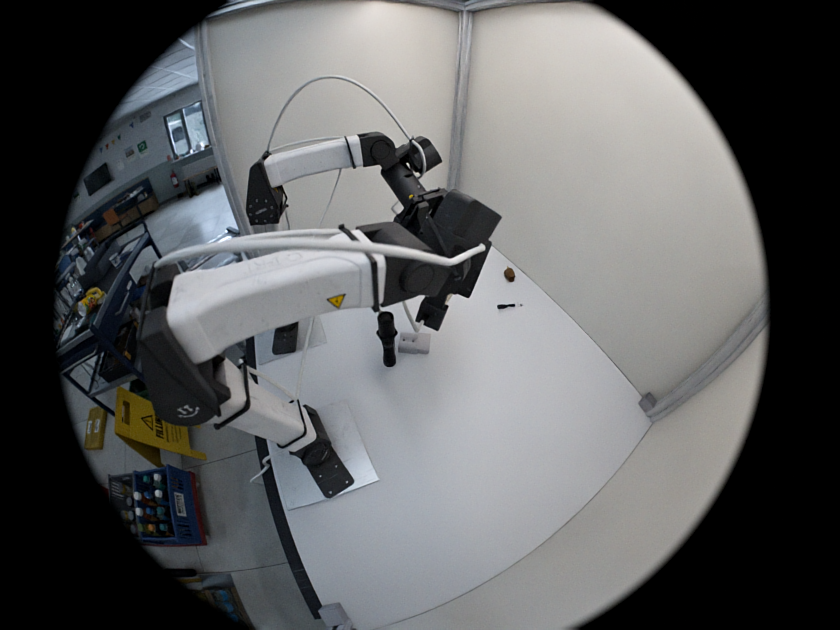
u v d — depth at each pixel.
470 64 0.692
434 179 1.065
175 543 0.577
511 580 0.259
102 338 0.600
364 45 0.559
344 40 0.522
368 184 0.956
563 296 0.771
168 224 3.409
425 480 0.450
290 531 0.358
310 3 0.376
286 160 0.383
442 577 0.310
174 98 2.952
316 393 0.578
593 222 0.580
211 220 3.257
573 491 0.407
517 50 0.503
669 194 0.353
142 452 0.743
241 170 0.687
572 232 0.659
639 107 0.317
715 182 0.234
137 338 0.106
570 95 0.459
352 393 0.584
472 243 0.274
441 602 0.272
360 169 0.896
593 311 0.671
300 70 0.546
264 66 0.483
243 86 0.498
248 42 0.396
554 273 0.779
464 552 0.345
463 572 0.316
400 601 0.274
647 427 0.481
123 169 3.139
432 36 0.597
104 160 2.574
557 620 0.106
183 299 0.142
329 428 0.512
